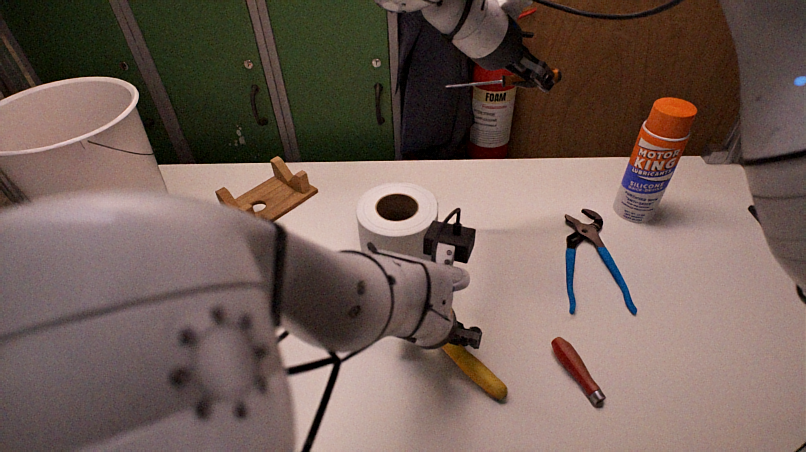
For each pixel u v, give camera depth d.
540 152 1.729
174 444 0.114
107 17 1.009
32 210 0.119
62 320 0.112
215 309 0.132
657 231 0.935
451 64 1.109
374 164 1.135
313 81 1.094
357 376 0.717
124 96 0.931
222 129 1.194
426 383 0.706
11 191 0.955
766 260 0.870
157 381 0.116
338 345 0.292
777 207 0.311
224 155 1.250
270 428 0.136
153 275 0.123
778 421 0.649
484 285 0.844
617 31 1.418
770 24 0.318
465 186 1.060
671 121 0.801
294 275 0.230
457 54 1.127
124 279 0.119
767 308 0.790
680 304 0.801
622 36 1.428
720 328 0.763
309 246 0.233
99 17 1.009
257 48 1.046
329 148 1.223
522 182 1.065
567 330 0.768
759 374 0.701
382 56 1.047
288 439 0.143
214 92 1.123
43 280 0.113
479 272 0.867
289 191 1.045
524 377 0.708
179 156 1.258
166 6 0.988
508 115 1.458
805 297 0.345
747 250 0.890
